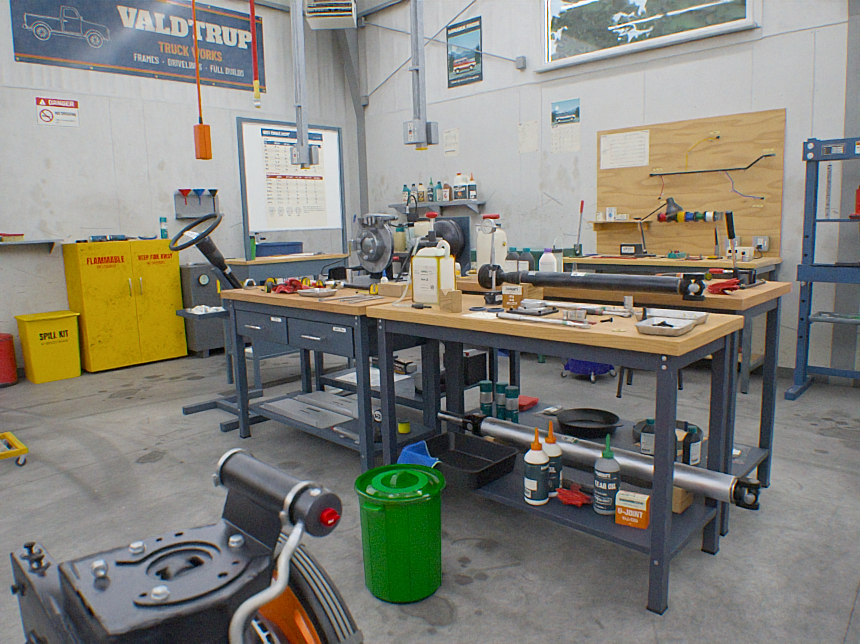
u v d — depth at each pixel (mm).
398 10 6598
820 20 3960
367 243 3708
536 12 5428
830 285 4135
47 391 4670
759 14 4201
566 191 5474
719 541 2226
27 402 4369
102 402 4328
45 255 5223
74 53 5233
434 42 6308
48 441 3524
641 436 2595
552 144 5506
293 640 1218
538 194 5681
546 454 2185
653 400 3999
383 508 1856
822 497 2531
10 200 4995
